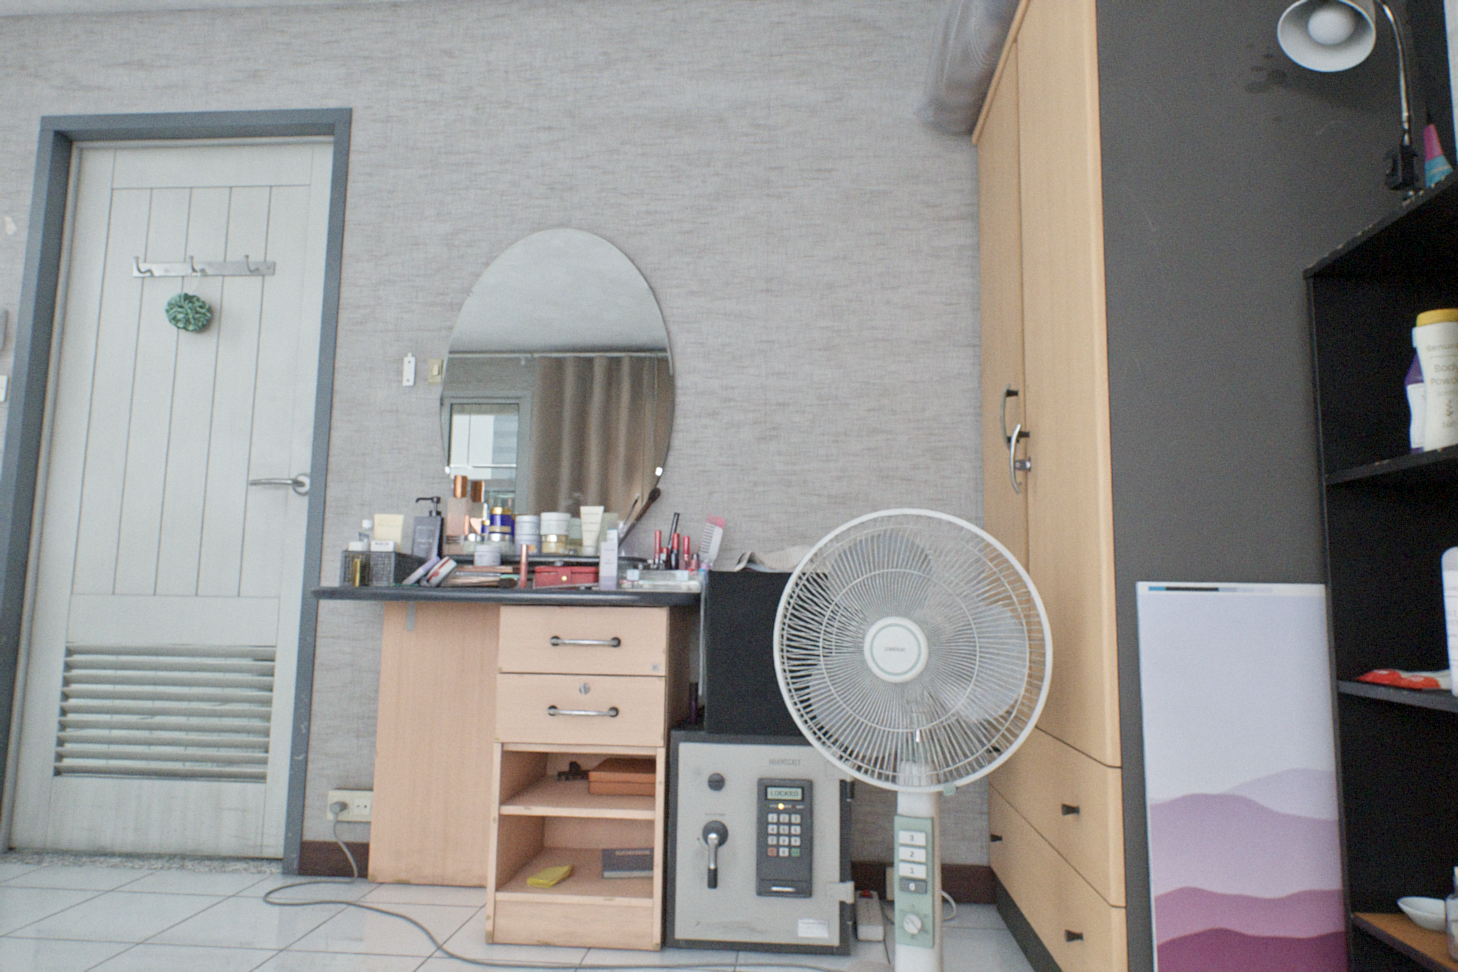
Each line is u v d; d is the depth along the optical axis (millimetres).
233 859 2450
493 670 2320
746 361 2413
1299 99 1424
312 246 2643
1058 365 1604
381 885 2264
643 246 2473
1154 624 1336
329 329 2507
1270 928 1263
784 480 2368
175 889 2209
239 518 2567
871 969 1679
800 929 1853
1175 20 1454
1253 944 1261
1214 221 1412
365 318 2509
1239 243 1405
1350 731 1246
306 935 1927
